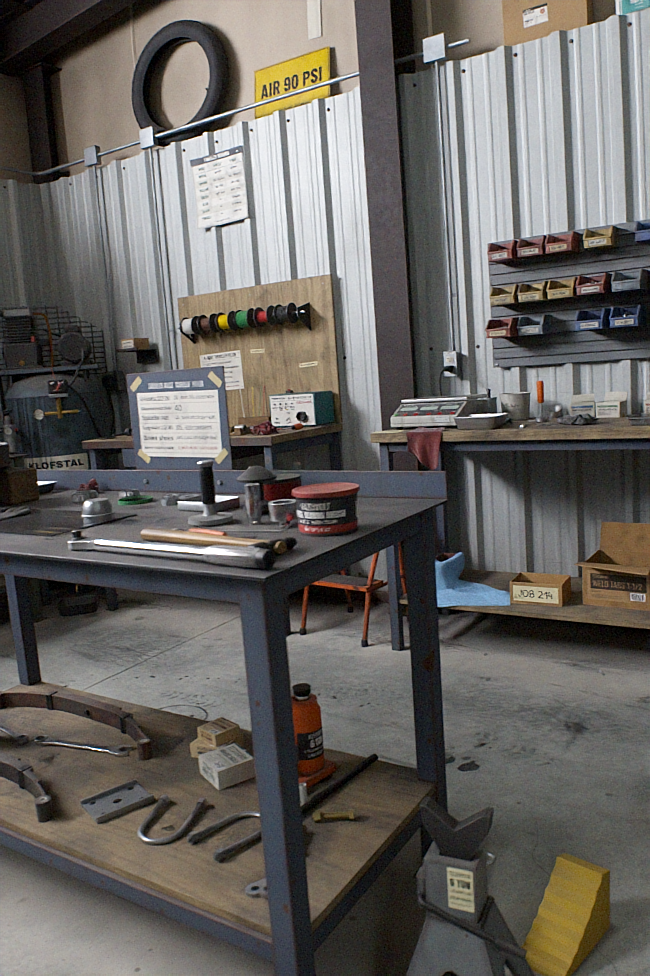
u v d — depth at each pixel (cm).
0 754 187.0
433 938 119.6
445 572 324.0
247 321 385.0
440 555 344.3
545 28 307.8
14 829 163.6
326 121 364.7
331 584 336.8
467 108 328.6
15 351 417.1
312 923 127.6
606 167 303.2
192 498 179.2
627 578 280.4
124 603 419.3
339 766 179.4
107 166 442.6
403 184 349.2
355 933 157.6
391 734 245.4
